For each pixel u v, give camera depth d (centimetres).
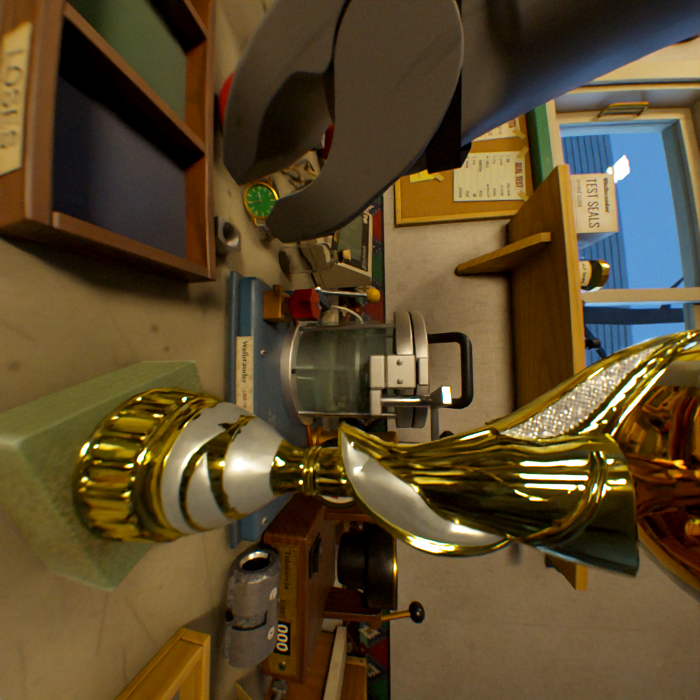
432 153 8.8
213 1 15.0
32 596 8.2
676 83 51.3
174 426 8.6
